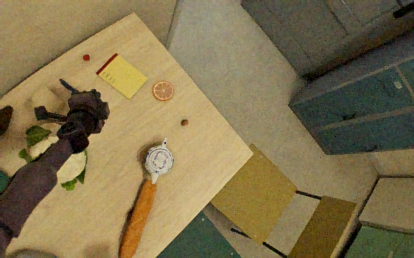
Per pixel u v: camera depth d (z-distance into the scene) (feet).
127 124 2.432
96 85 2.388
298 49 5.910
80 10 2.160
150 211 2.363
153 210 2.375
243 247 5.127
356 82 4.165
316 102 5.316
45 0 1.707
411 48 3.248
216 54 5.730
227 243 3.510
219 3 6.036
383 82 3.728
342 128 5.219
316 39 5.355
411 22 3.785
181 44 5.453
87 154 2.250
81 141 1.303
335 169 6.436
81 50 2.389
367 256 5.154
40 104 2.093
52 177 1.029
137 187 2.361
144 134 2.475
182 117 2.650
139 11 3.025
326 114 5.324
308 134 6.294
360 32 4.395
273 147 5.836
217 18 5.927
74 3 2.011
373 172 7.009
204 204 2.567
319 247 2.923
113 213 2.240
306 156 6.146
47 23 1.954
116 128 2.388
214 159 2.696
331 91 4.773
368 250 5.273
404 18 3.538
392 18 3.718
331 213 3.192
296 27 5.535
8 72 2.042
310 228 3.255
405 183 5.906
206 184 2.613
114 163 2.324
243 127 5.641
